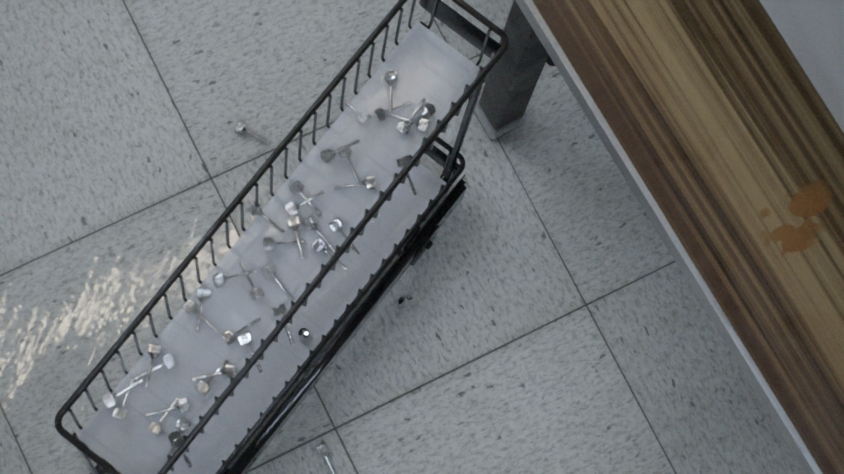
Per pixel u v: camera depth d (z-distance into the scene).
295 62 2.170
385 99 1.755
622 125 1.711
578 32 1.731
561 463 2.074
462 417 2.079
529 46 1.879
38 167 2.119
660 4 1.744
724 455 2.088
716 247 1.688
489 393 2.088
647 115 1.715
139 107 2.144
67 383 2.060
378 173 1.736
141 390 1.671
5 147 2.122
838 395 1.661
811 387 1.662
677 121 1.716
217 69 2.162
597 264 2.134
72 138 2.130
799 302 1.681
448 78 1.764
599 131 1.721
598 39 1.731
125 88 2.149
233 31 2.175
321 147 1.739
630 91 1.720
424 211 2.024
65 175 2.118
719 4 1.748
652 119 1.715
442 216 2.072
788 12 1.523
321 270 1.627
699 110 1.720
